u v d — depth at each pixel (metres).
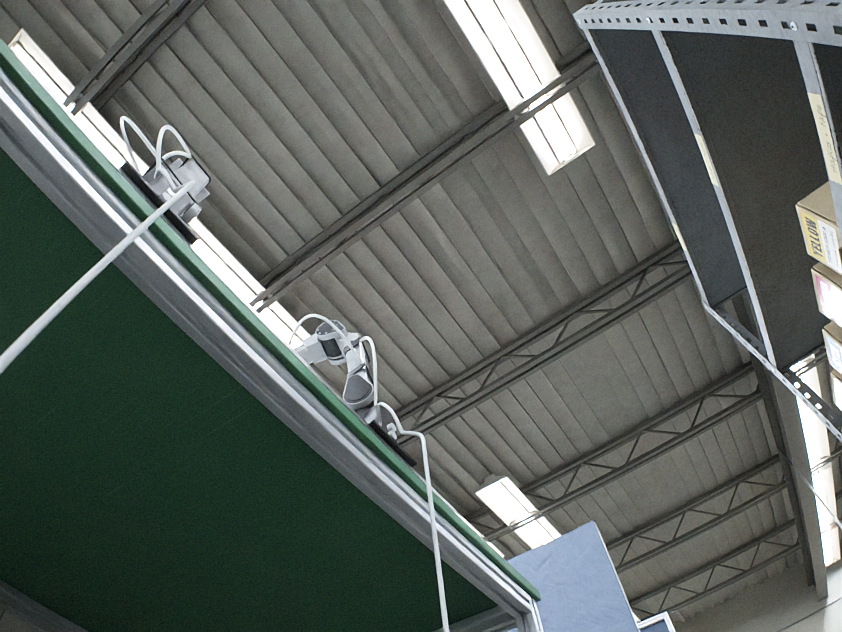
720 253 1.240
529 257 3.328
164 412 0.689
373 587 0.942
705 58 0.723
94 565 0.881
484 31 2.354
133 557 0.868
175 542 0.845
